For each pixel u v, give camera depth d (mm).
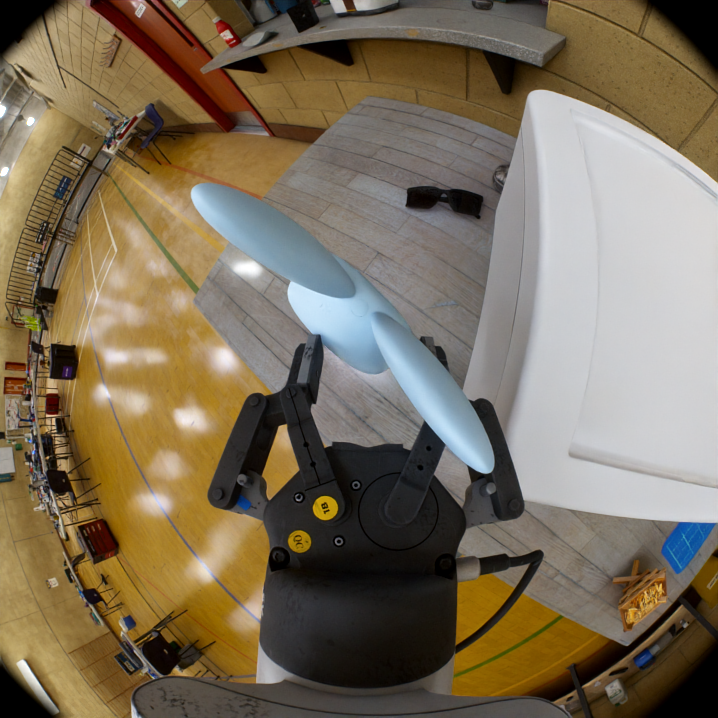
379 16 268
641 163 93
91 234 3168
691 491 62
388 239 425
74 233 4312
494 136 370
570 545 274
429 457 92
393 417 399
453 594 55
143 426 1685
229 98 1264
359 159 460
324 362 442
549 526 297
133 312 1875
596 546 252
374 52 490
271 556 76
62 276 4169
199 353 1483
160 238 1850
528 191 155
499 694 590
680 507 64
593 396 117
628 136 89
